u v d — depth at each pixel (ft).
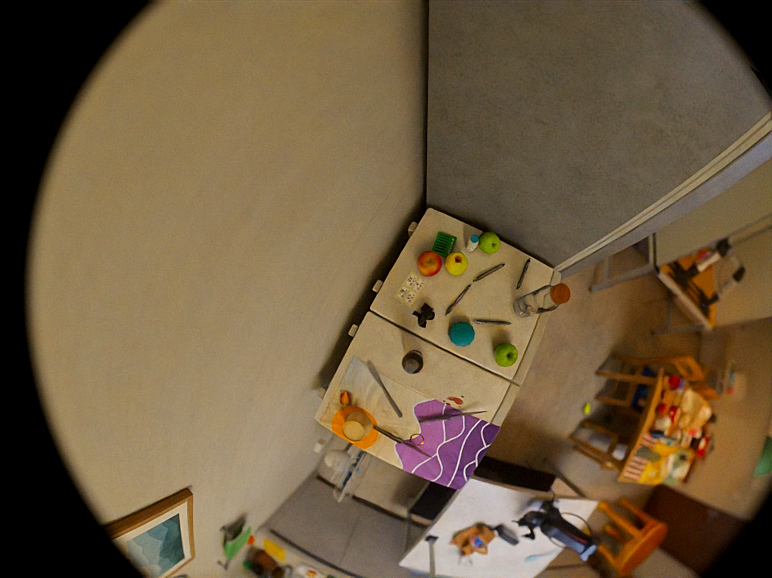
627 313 5.423
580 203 1.531
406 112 1.460
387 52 0.834
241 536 0.966
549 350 5.222
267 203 0.842
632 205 1.179
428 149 1.880
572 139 1.073
